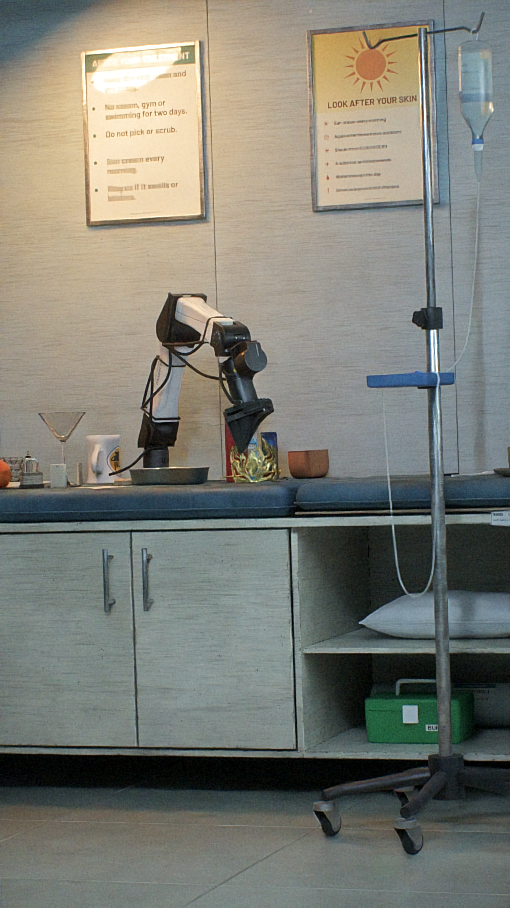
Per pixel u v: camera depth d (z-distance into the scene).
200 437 5.722
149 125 5.744
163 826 4.784
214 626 5.062
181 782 5.384
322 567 5.185
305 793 5.159
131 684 5.127
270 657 5.021
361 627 5.473
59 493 5.169
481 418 5.493
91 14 5.796
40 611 5.195
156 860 4.402
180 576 5.085
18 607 5.212
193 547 5.074
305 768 5.542
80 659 5.166
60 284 5.836
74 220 5.821
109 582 5.140
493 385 5.482
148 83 5.743
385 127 5.549
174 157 5.724
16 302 5.876
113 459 5.663
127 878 4.232
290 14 5.628
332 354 5.609
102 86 5.783
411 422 5.548
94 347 5.810
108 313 5.796
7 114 5.875
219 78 5.690
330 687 5.217
